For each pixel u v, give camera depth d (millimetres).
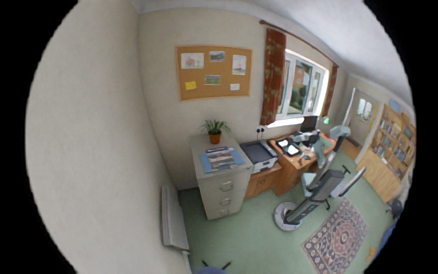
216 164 913
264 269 708
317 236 878
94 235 121
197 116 1226
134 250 271
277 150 1511
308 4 327
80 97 189
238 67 1056
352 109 1782
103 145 337
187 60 886
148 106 993
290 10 544
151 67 816
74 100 160
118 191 373
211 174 840
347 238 560
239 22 790
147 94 931
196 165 916
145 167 779
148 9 468
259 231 1180
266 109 1327
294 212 1018
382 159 800
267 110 1322
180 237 815
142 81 850
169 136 1239
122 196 391
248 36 897
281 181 1502
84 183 182
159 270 325
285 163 1400
